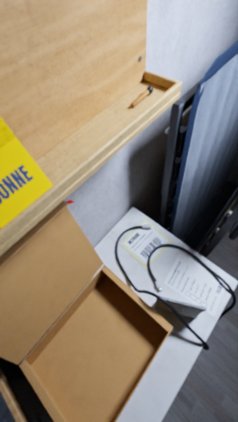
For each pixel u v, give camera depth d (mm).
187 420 1050
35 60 241
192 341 500
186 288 565
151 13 367
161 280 584
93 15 266
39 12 220
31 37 226
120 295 570
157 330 517
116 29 302
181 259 610
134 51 350
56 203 270
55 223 424
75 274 498
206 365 1160
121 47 326
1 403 454
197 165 663
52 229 423
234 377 1122
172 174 588
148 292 483
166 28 416
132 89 393
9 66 224
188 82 600
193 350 491
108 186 553
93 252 519
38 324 462
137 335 515
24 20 214
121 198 649
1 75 223
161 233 660
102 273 576
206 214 1256
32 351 468
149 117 337
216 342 1213
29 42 227
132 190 681
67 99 299
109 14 282
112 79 345
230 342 1206
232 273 1411
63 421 399
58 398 465
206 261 600
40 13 222
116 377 475
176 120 450
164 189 637
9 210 244
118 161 528
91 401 457
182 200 726
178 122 456
